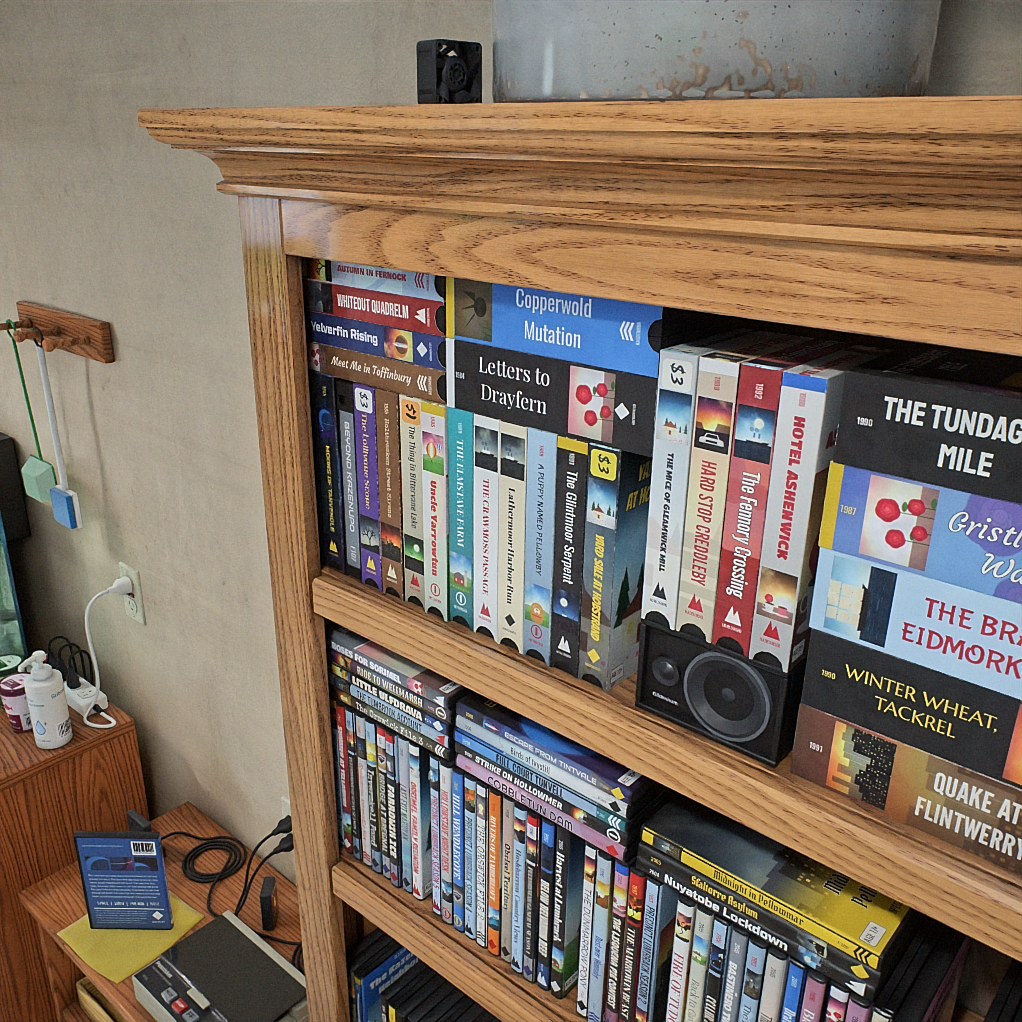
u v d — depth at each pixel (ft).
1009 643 1.669
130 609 6.036
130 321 5.102
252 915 5.248
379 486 2.707
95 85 4.703
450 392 2.419
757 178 1.594
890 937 2.083
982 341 1.482
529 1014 2.781
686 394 1.949
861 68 1.670
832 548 1.845
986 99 1.243
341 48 3.533
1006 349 1.462
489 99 3.151
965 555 1.679
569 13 1.702
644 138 1.596
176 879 5.493
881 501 1.754
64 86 4.898
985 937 1.756
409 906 3.163
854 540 1.810
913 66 1.755
